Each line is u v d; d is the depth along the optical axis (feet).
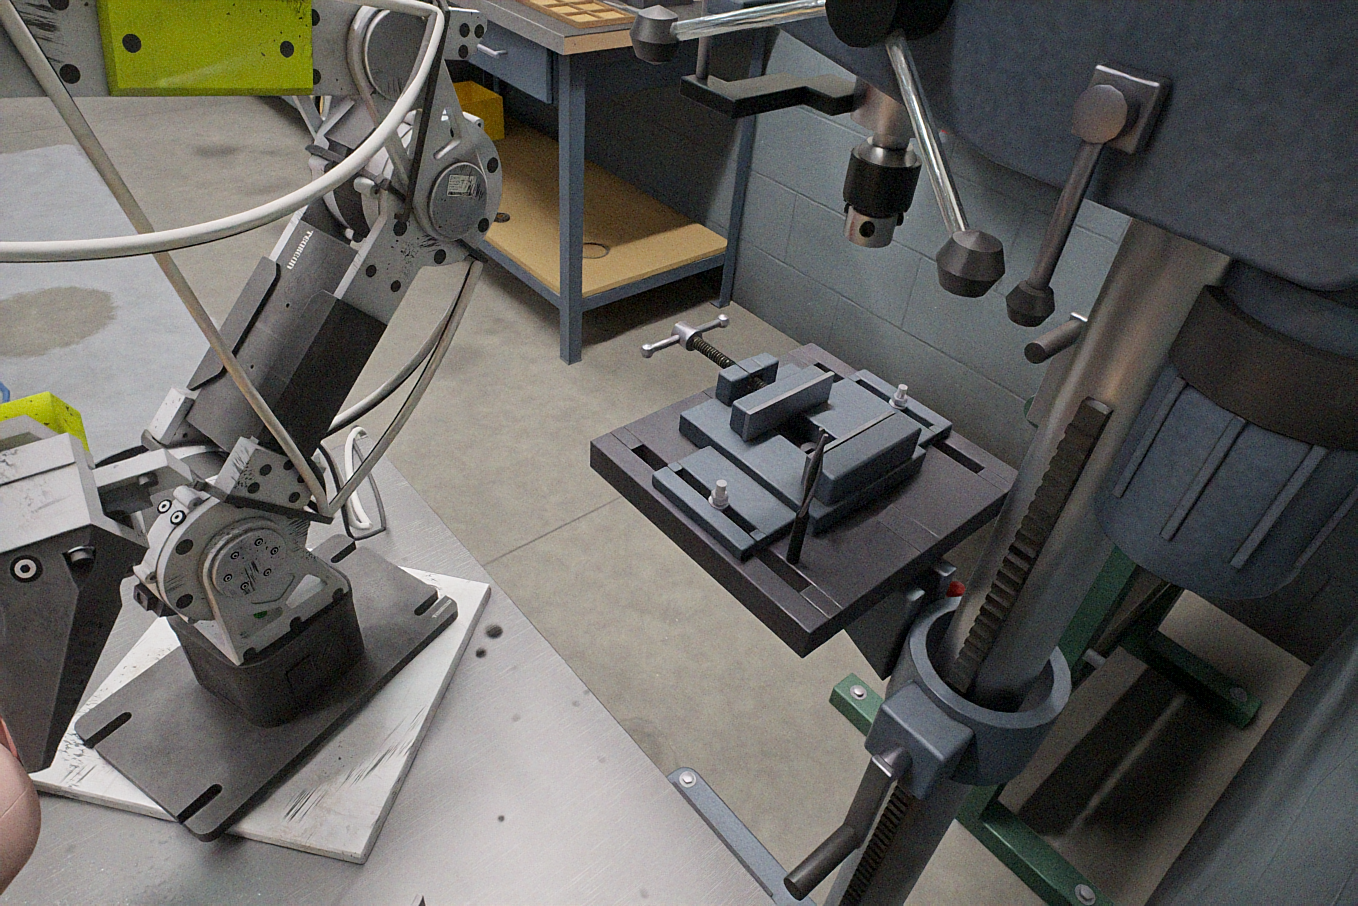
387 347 8.126
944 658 2.150
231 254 9.205
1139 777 5.288
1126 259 1.451
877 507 2.264
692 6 7.179
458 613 2.070
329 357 1.479
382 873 1.634
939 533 2.208
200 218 9.765
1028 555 1.758
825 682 5.626
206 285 8.686
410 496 2.422
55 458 0.861
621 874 1.671
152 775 1.668
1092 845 4.922
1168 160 1.204
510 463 7.011
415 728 1.830
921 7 1.309
